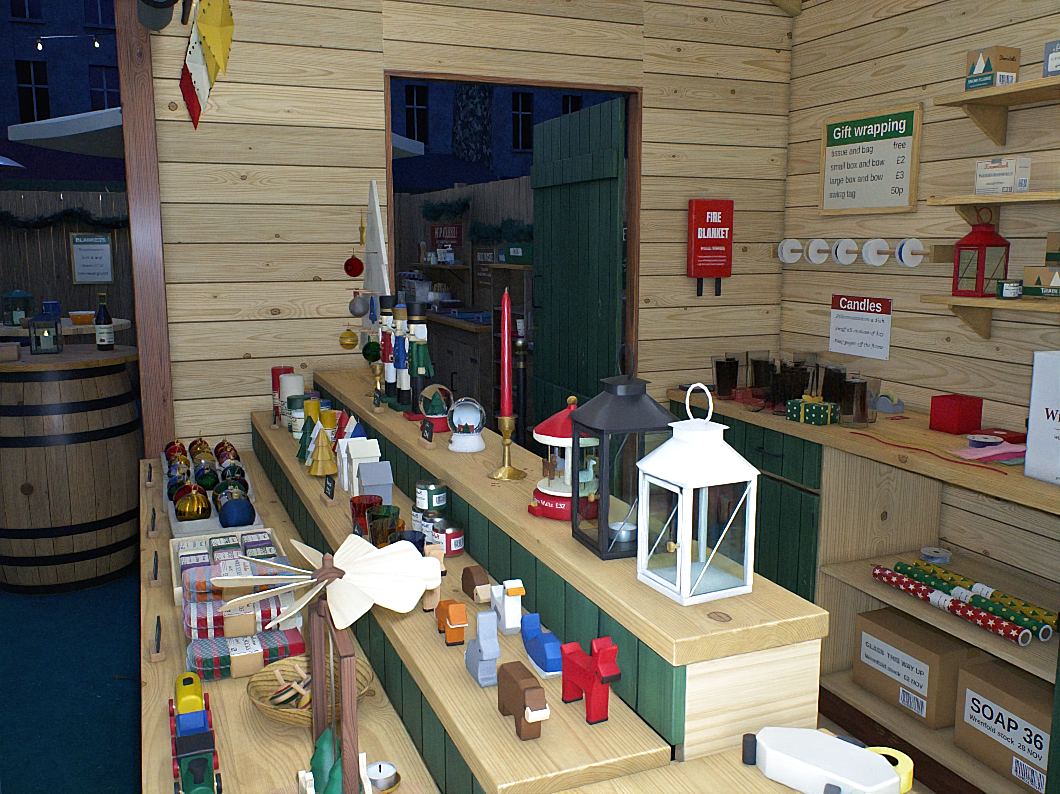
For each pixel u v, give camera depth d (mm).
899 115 3069
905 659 2676
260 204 2917
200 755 1096
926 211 3004
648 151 3399
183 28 2762
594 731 1042
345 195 3011
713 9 3414
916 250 2951
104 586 4007
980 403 2747
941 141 2931
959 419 2719
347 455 1979
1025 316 2691
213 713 1323
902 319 3128
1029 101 2599
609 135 3502
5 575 3892
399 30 2999
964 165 2856
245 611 1477
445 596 1437
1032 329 2672
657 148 3411
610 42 3280
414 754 1217
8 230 8329
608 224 3553
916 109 2994
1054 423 2162
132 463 4056
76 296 8614
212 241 2879
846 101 3309
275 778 1163
